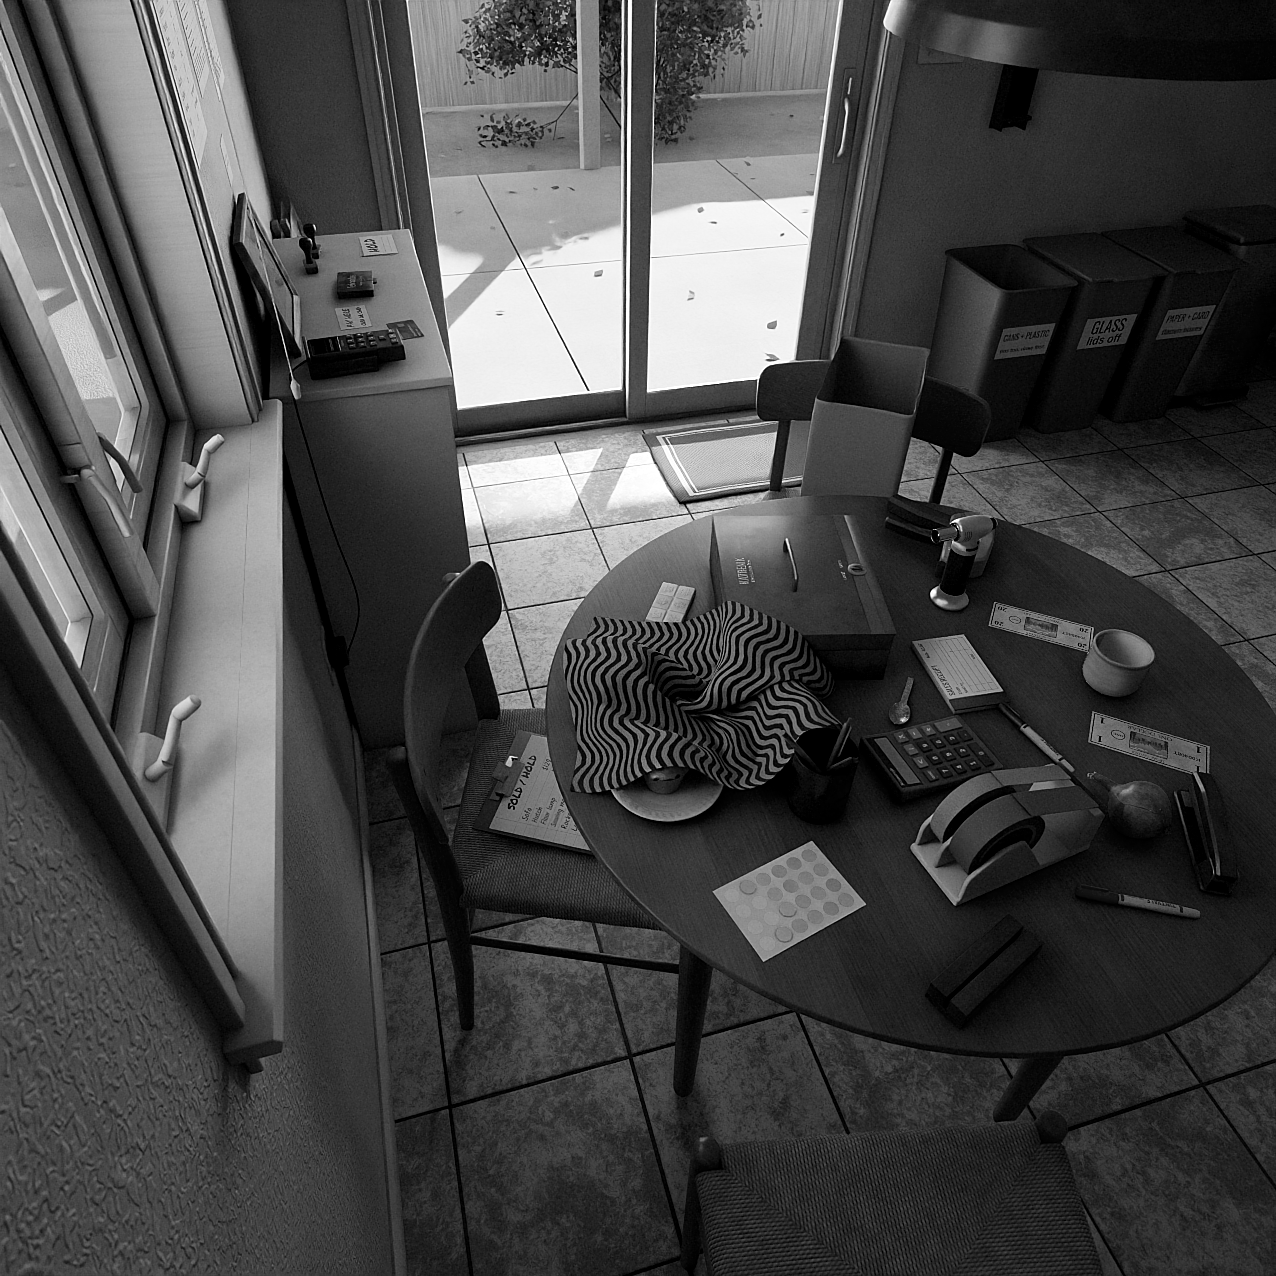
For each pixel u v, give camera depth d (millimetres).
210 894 854
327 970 1298
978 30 732
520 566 2823
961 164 3132
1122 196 3381
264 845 895
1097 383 3375
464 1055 1720
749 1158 1185
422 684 1383
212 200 1498
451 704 2244
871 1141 1201
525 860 1516
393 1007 1786
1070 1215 1143
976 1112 1660
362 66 2475
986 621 1509
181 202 1271
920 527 1648
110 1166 509
